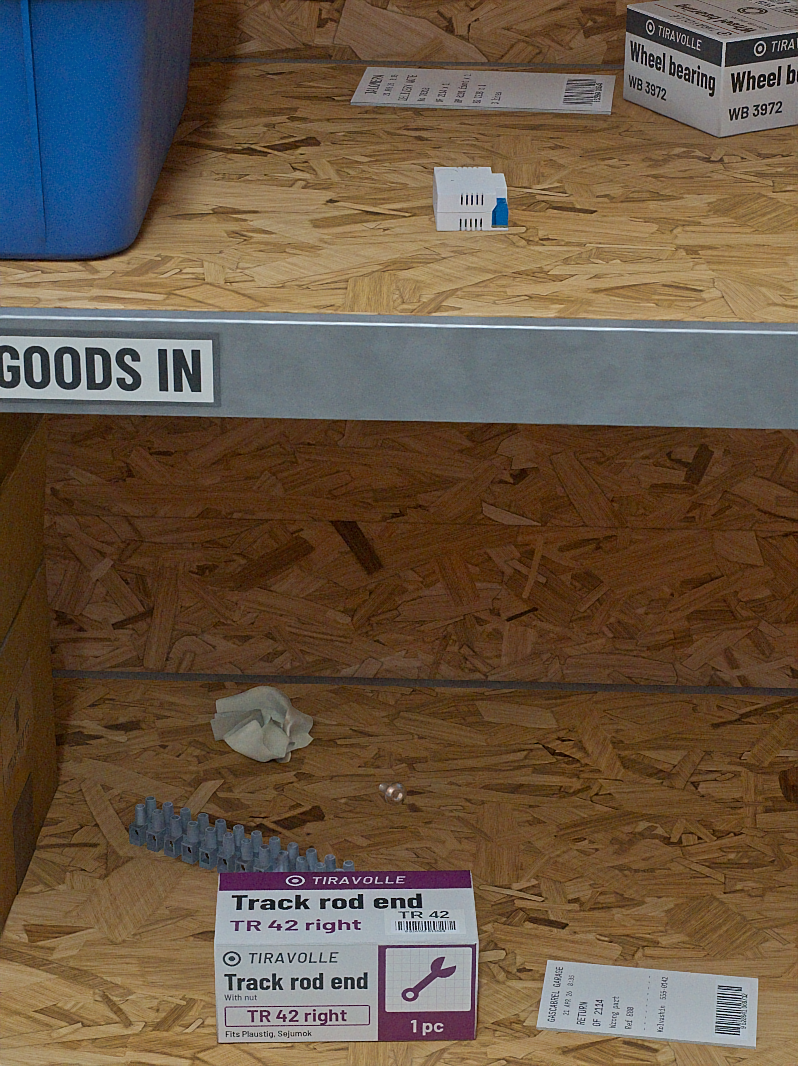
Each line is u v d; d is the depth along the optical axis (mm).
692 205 1235
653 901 1414
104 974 1347
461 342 1087
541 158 1305
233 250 1169
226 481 1607
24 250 1147
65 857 1451
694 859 1454
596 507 1604
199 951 1367
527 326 1083
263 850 1418
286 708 1562
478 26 1481
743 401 1092
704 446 1584
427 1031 1293
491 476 1598
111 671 1655
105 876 1433
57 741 1571
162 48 1198
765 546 1610
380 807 1503
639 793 1519
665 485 1596
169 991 1334
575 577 1624
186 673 1654
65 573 1638
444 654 1651
